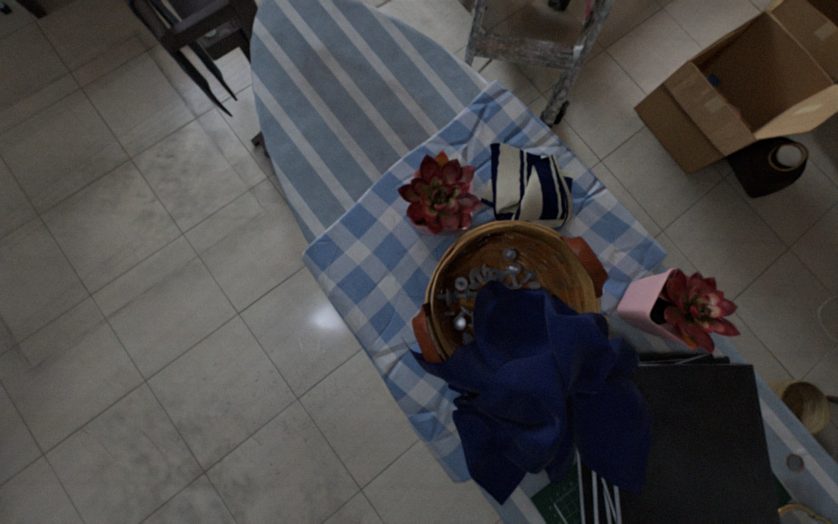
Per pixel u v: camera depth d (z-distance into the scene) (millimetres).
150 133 1368
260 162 1370
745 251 1408
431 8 1532
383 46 473
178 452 1179
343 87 459
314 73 461
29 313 1231
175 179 1341
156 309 1255
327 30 473
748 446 348
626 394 333
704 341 342
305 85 457
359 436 1216
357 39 473
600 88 1505
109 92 1389
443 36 1510
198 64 1430
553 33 1541
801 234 1433
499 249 410
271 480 1178
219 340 1248
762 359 1335
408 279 419
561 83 1267
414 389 394
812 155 1500
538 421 333
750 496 339
